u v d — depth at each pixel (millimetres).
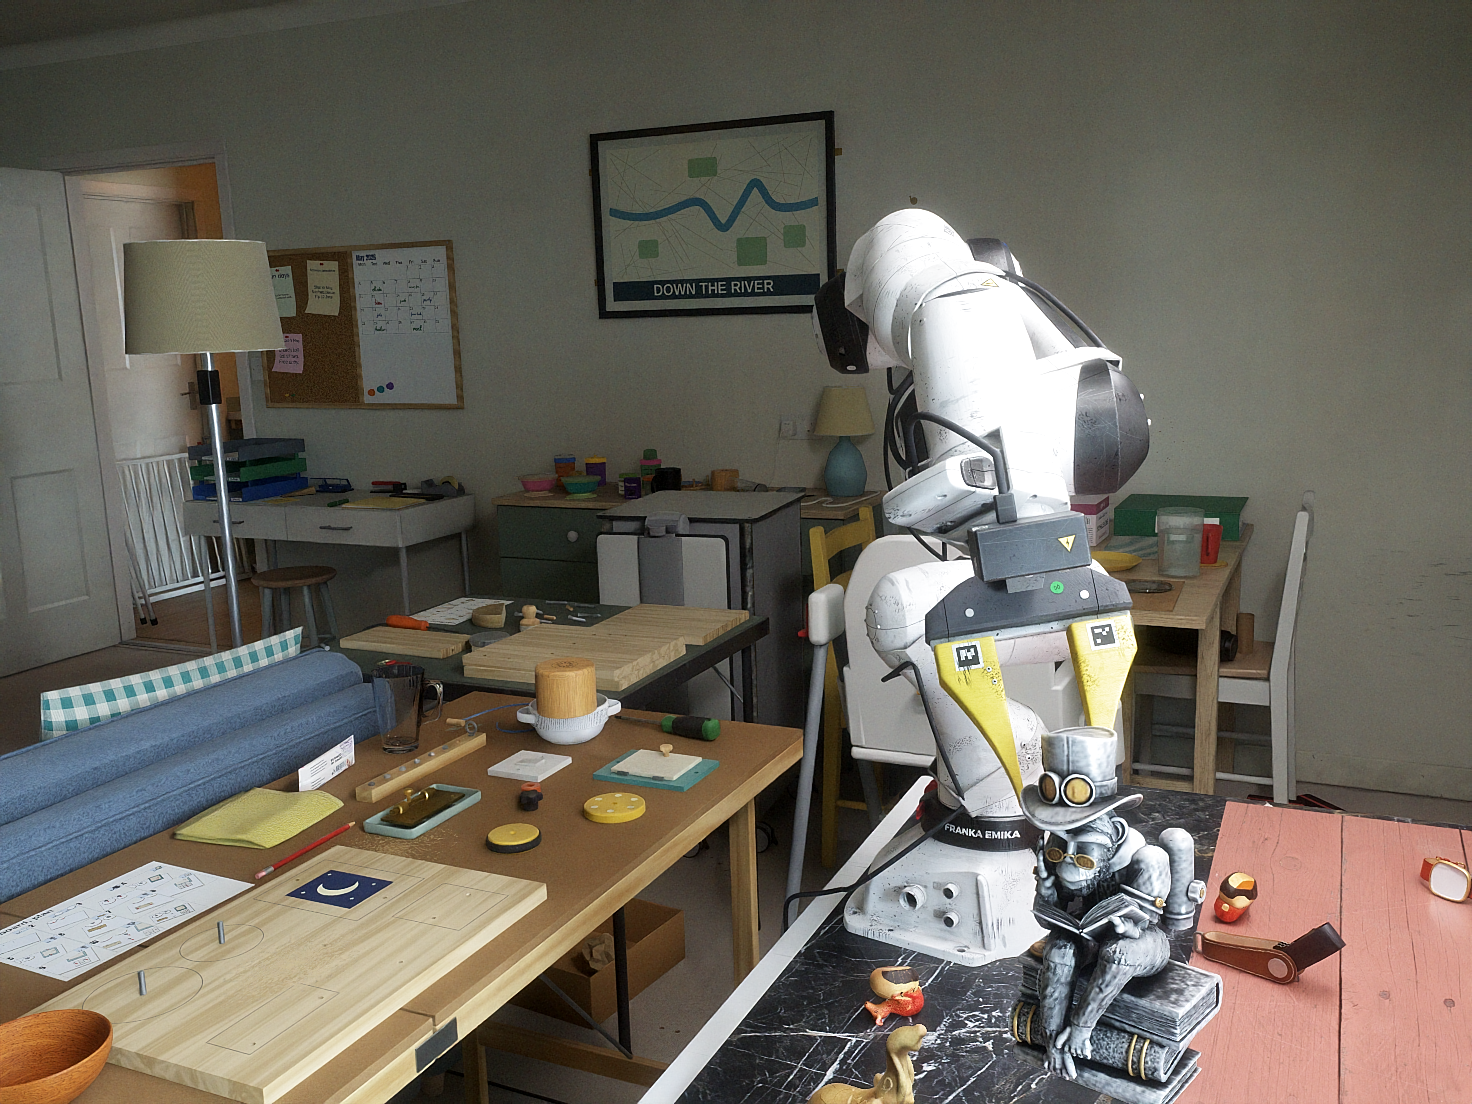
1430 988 1225
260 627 6074
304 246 4983
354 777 1882
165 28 5038
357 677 2146
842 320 1319
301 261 4984
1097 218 3746
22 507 5372
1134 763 3447
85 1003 1246
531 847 1600
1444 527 3513
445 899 1438
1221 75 3547
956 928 1320
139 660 5548
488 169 4577
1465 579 3514
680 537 3182
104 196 6536
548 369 4619
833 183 4037
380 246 4808
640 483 4143
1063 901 825
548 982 1886
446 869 1515
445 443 4867
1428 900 1399
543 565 4242
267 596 4897
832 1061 1136
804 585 3858
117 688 1897
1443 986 1228
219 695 1931
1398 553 3571
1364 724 3686
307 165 4908
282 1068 1125
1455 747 3598
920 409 926
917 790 1764
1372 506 3577
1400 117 3390
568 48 4362
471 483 4850
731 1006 1236
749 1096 1090
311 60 4814
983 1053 1141
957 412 894
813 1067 1128
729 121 4143
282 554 5313
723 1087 1103
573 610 2980
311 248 4945
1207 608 2729
